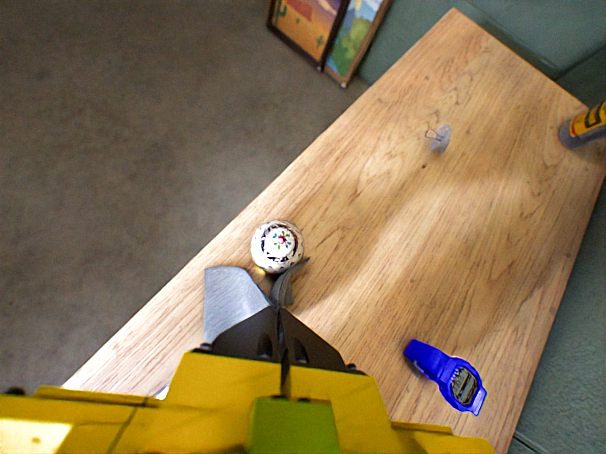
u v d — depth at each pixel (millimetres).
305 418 72
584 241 385
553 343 320
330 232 320
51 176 1079
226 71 1400
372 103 398
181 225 1107
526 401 299
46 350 898
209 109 1308
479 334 312
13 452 73
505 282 340
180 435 67
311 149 353
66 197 1064
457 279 330
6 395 72
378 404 94
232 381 86
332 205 332
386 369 282
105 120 1196
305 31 1412
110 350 245
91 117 1189
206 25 1477
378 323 296
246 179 1224
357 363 279
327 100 1456
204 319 257
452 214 359
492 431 280
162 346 253
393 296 308
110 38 1340
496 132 424
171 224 1101
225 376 87
